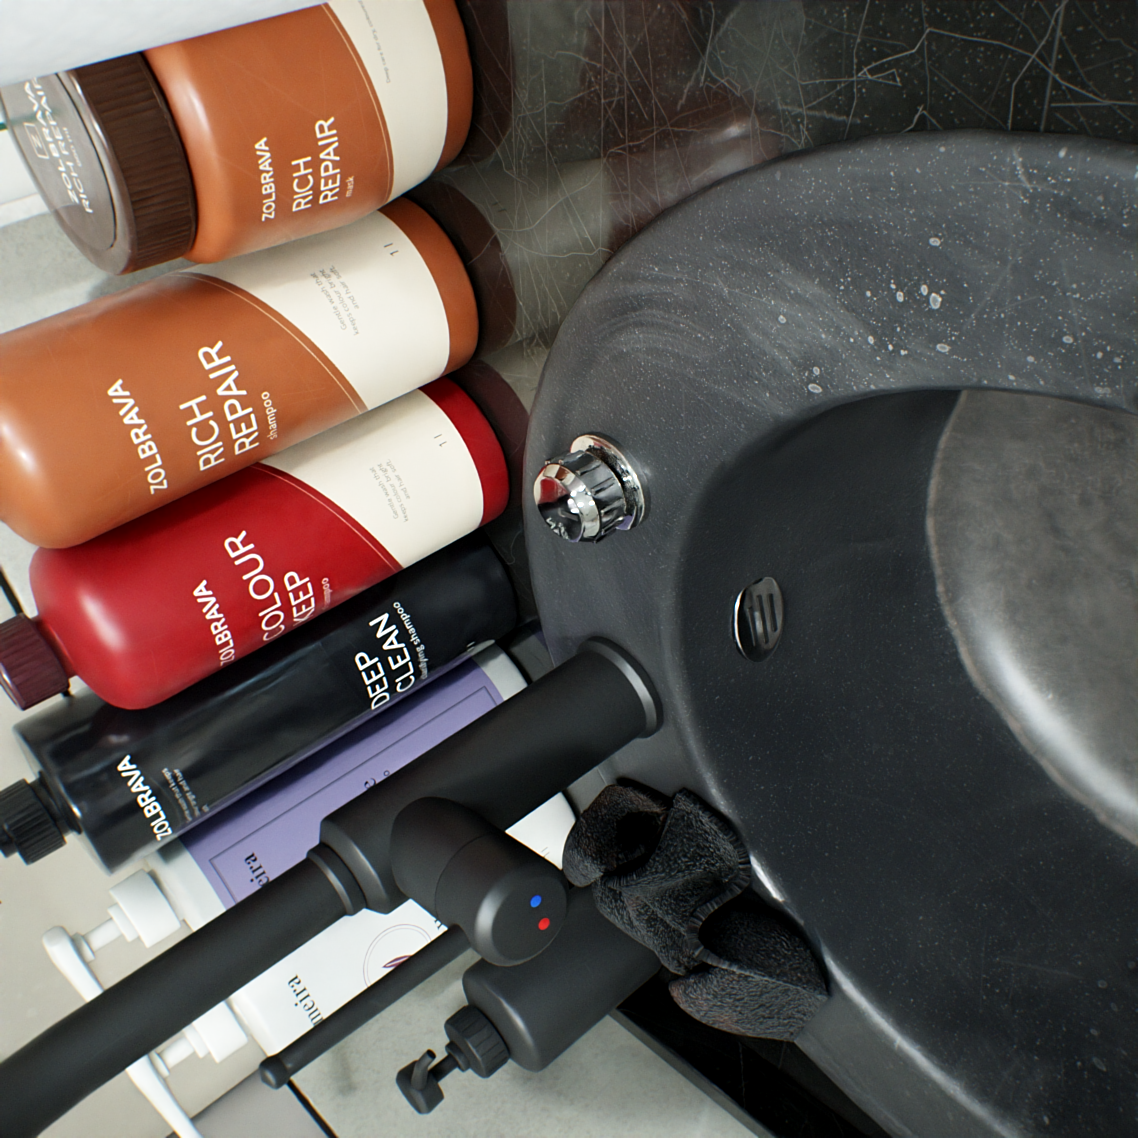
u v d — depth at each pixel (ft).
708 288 1.174
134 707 1.485
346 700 1.722
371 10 1.190
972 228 0.916
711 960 1.624
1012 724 1.926
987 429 1.717
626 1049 2.198
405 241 1.473
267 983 1.850
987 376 0.979
